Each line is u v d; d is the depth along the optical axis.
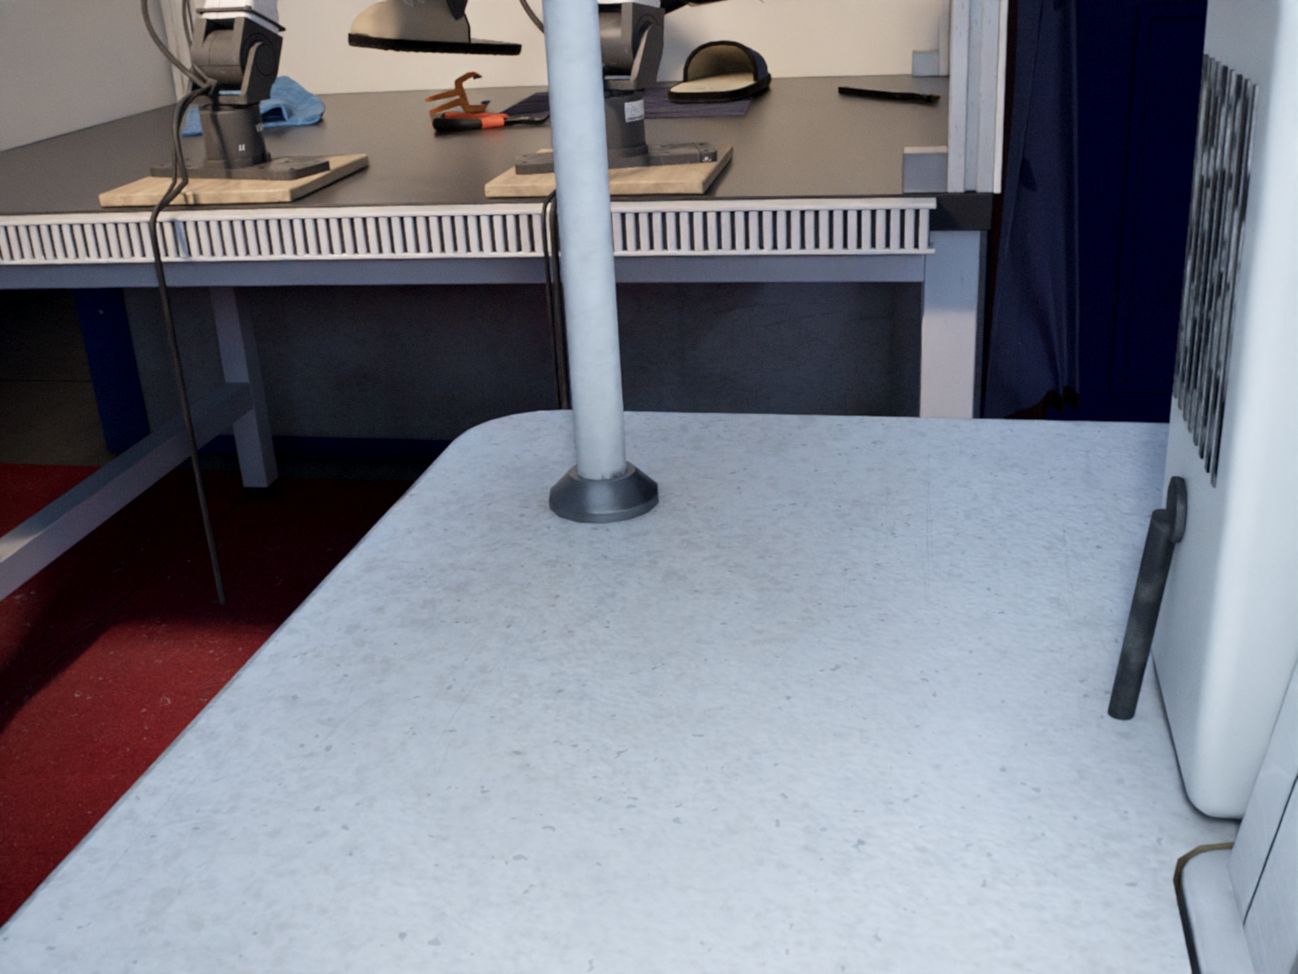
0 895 1.496
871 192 1.235
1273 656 0.275
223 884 0.303
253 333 2.459
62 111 1.978
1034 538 0.447
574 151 0.437
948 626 0.395
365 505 2.479
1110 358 2.341
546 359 2.539
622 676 0.379
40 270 1.420
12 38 1.860
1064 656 0.376
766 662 0.382
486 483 0.516
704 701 0.365
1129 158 2.204
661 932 0.282
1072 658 0.375
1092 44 2.152
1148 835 0.302
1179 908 0.289
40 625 2.102
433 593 0.432
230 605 2.133
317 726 0.363
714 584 0.428
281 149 1.694
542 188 1.290
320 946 0.283
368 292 2.560
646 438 0.551
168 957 0.282
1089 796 0.317
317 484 2.586
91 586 2.223
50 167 1.674
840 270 1.267
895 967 0.269
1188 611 0.304
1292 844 0.254
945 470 0.504
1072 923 0.278
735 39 2.124
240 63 1.386
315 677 0.387
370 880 0.302
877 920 0.282
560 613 0.416
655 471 0.518
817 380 2.448
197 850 0.315
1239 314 0.261
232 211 1.334
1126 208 2.235
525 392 2.574
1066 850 0.299
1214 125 0.289
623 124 1.331
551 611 0.417
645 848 0.308
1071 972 0.265
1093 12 2.133
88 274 1.411
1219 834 0.301
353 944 0.283
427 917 0.290
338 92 2.273
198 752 0.354
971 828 0.308
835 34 2.094
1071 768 0.328
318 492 2.549
